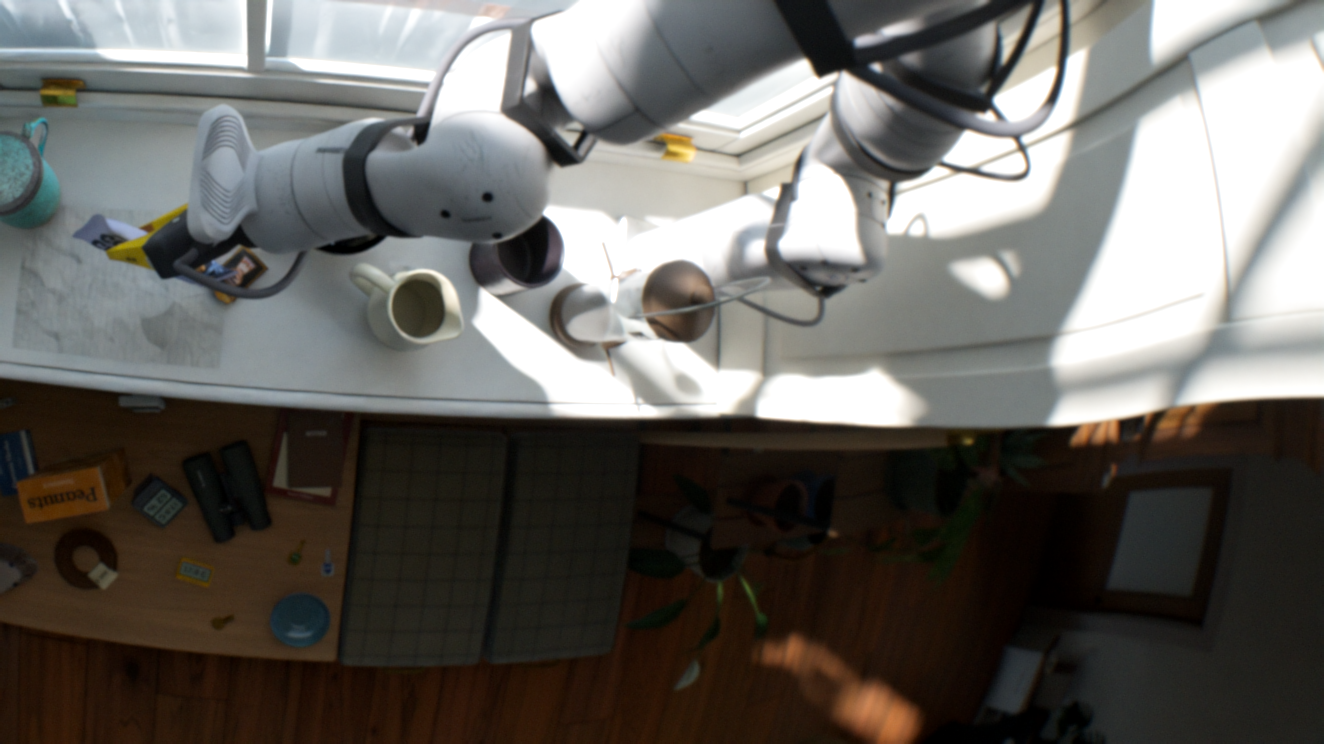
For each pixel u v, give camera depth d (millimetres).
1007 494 1279
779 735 1278
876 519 614
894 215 388
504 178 276
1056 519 1089
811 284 405
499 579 1013
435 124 313
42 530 1061
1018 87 216
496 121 283
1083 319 141
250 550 1040
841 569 1372
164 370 685
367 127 354
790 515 741
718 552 1061
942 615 1242
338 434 1038
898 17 133
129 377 689
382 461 1052
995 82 143
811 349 490
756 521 896
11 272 711
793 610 1370
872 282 411
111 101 690
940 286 323
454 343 674
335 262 695
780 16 162
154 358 686
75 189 723
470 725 1405
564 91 245
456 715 1413
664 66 205
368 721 1426
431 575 1012
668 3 194
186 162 722
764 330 571
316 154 377
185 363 684
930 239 338
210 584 1033
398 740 1410
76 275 706
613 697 1384
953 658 1166
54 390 1102
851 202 341
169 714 1456
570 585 991
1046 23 172
